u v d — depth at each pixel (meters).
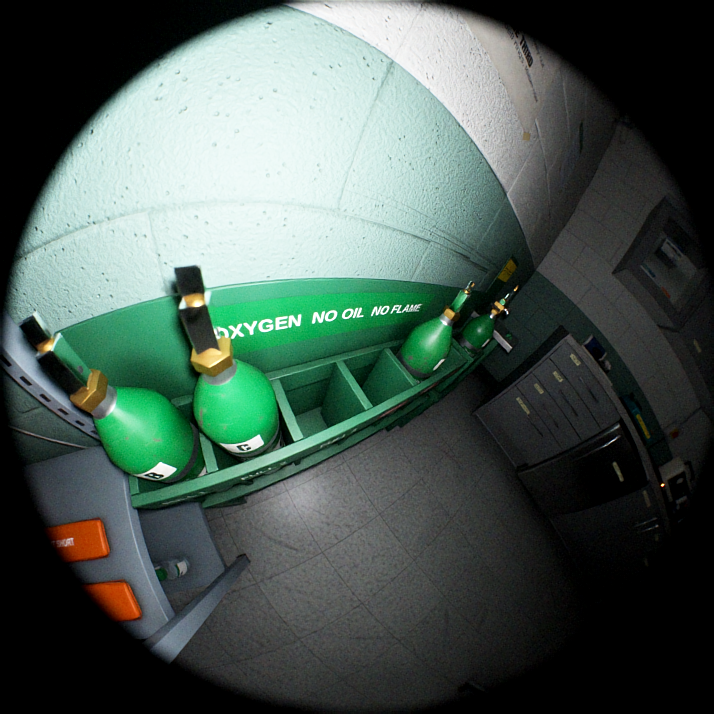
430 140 0.147
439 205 0.254
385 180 0.183
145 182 0.052
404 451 0.932
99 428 0.062
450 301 0.517
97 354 0.087
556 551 0.540
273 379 0.310
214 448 0.205
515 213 0.371
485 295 0.667
